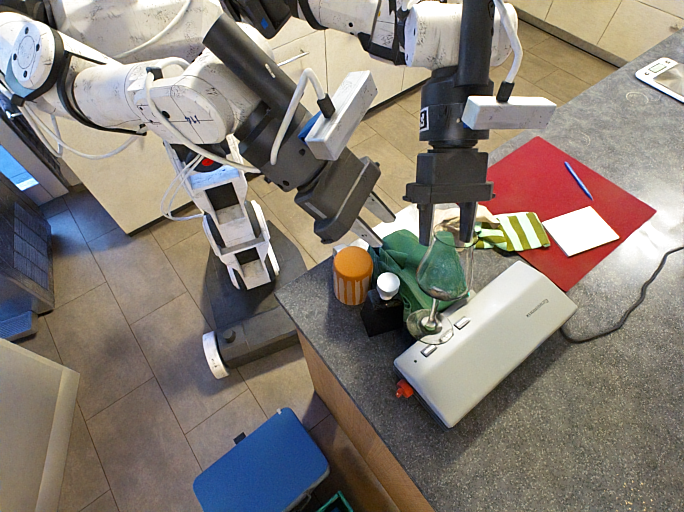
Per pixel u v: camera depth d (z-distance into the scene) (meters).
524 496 0.662
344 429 1.487
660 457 0.692
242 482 1.218
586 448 0.700
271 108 0.381
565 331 0.817
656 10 2.447
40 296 1.754
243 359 1.589
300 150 0.407
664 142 1.114
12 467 1.272
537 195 1.011
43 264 1.875
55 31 0.465
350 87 0.350
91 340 1.775
